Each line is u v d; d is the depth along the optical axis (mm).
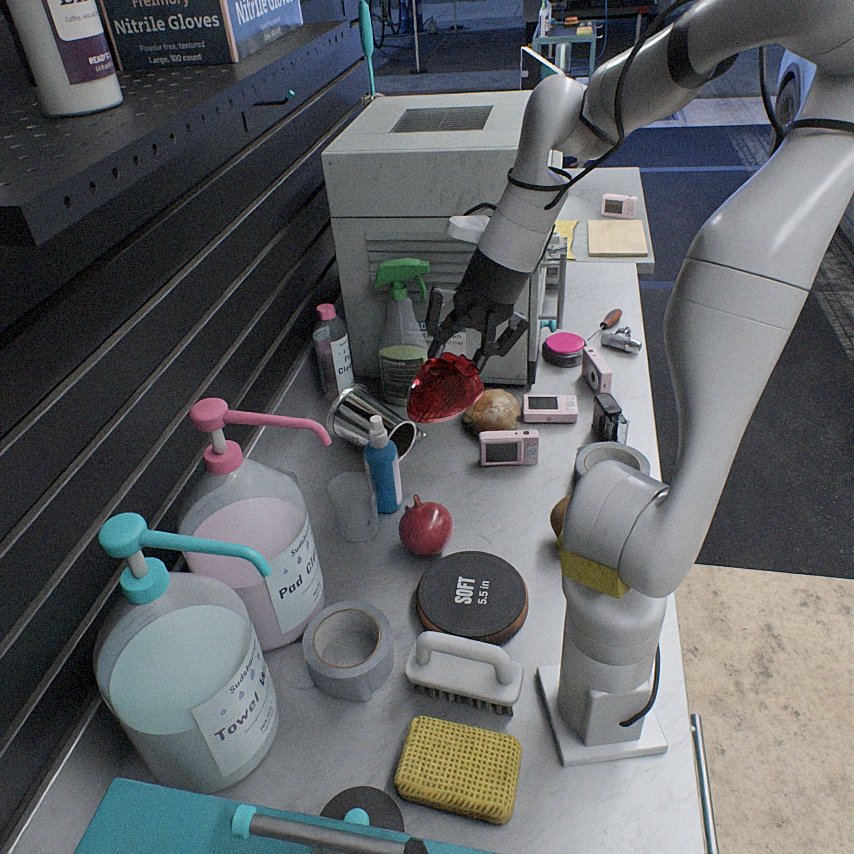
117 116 501
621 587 586
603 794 711
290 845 465
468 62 8587
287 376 1236
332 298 1437
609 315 1443
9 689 628
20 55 493
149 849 470
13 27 479
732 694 1731
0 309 592
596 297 1564
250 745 736
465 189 1093
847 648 1805
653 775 722
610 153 722
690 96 602
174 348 883
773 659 1798
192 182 879
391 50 9757
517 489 1085
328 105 1344
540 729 772
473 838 688
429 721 752
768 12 472
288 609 852
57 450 670
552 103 717
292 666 864
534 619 889
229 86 556
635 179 2212
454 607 884
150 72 643
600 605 631
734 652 1823
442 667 802
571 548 606
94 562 735
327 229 1381
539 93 728
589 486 588
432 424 1238
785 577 2000
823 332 3008
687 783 713
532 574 948
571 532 595
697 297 514
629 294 1562
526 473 1113
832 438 2455
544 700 796
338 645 883
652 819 688
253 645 715
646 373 1308
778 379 2763
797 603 1927
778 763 1589
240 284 1026
